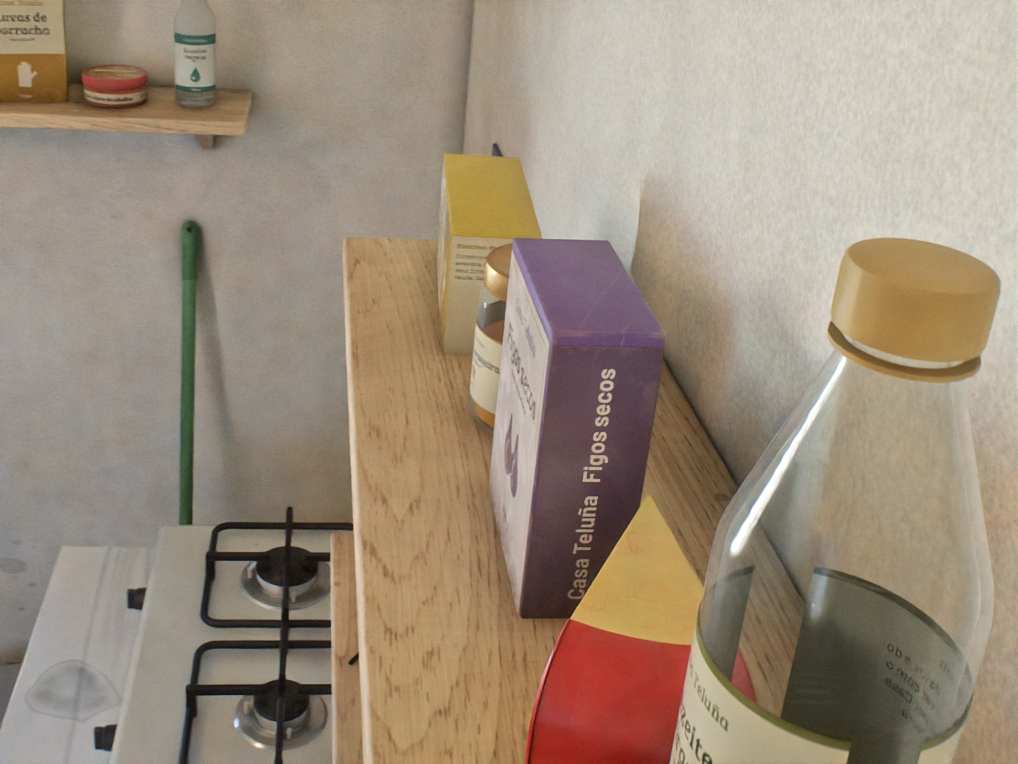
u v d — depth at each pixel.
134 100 1.756
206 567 1.551
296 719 1.320
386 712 0.492
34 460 2.125
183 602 1.517
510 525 0.581
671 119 0.822
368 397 0.740
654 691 0.415
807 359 0.588
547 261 0.571
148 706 1.346
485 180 0.871
